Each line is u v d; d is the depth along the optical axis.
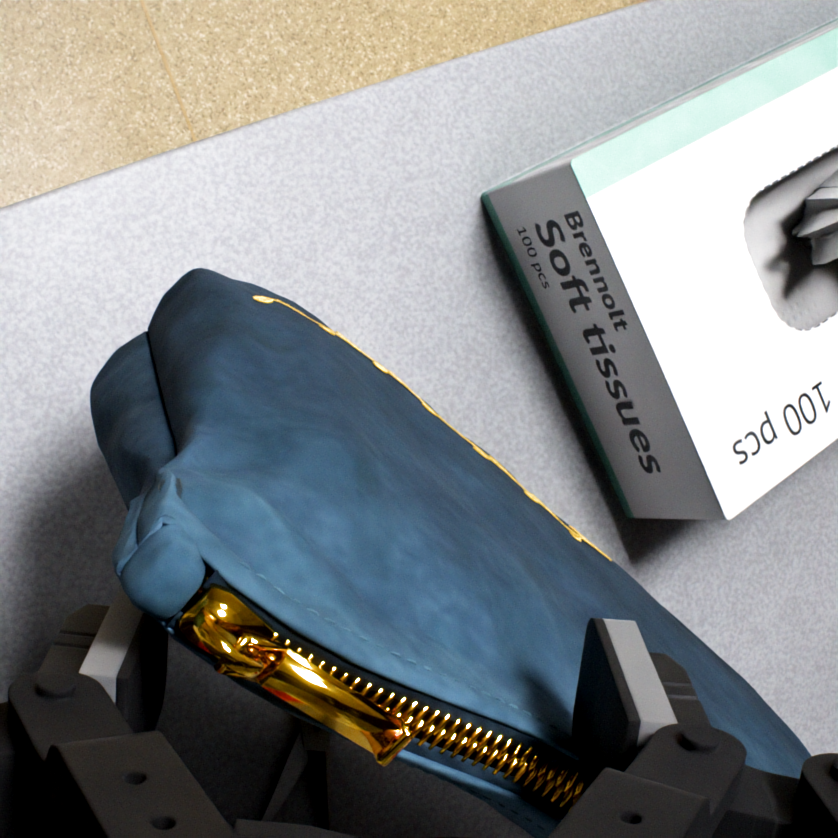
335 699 0.179
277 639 0.175
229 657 0.166
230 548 0.187
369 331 0.402
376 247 0.405
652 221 0.390
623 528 0.439
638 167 0.389
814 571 0.476
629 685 0.185
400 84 0.413
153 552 0.170
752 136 0.411
